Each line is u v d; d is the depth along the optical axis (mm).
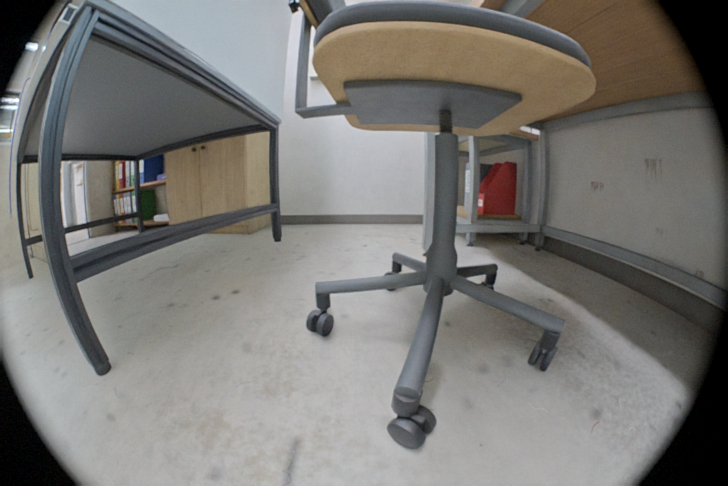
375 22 143
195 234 498
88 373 125
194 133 977
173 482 65
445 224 332
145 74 315
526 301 468
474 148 933
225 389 238
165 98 495
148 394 170
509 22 112
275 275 704
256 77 714
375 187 1692
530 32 110
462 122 357
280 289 603
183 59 330
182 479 75
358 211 1731
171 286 543
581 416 117
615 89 253
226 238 1243
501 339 346
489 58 155
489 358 303
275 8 694
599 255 535
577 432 99
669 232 190
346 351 359
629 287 358
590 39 161
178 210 1298
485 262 798
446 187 321
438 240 343
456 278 340
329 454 163
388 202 1716
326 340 389
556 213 822
